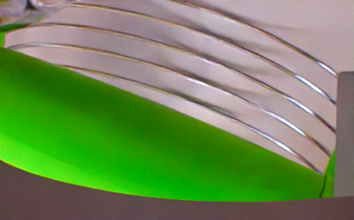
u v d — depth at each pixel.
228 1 0.245
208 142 0.173
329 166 0.182
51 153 0.175
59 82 0.180
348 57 0.238
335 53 0.239
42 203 0.051
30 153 0.177
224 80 0.256
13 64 0.183
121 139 0.171
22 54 0.190
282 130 0.255
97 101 0.177
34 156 0.177
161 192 0.169
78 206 0.050
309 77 0.245
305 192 0.167
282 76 0.248
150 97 0.268
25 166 0.182
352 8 0.232
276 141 0.248
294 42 0.243
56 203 0.051
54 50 0.275
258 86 0.252
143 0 0.255
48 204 0.051
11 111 0.177
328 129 0.249
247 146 0.175
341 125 0.126
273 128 0.256
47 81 0.180
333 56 0.240
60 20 0.269
